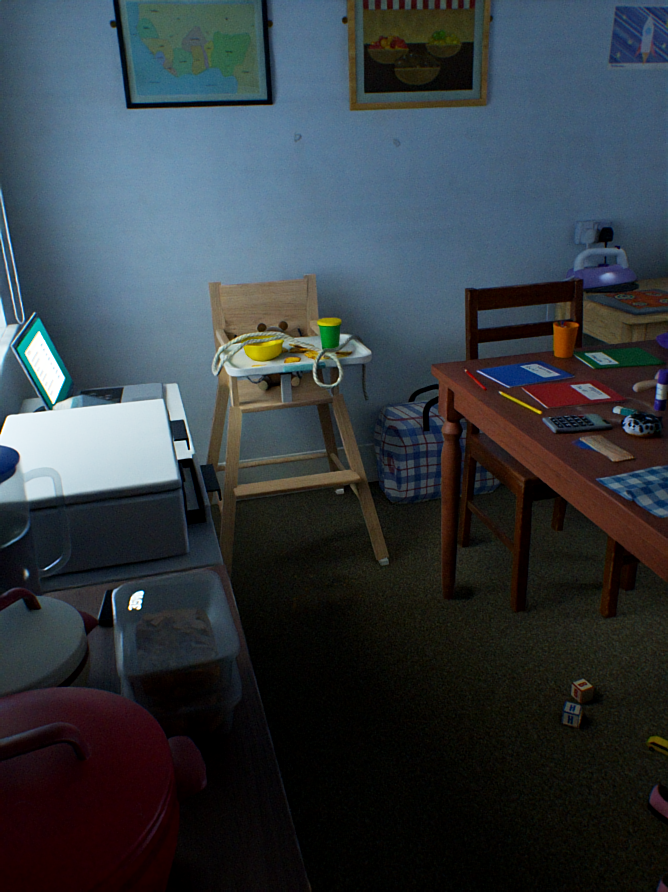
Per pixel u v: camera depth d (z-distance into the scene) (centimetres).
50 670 79.7
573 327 220.7
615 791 176.8
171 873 69.2
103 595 110.1
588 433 172.2
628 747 188.7
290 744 192.9
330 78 270.0
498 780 180.6
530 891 155.1
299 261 289.8
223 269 284.0
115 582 113.1
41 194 260.6
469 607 243.6
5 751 60.2
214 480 147.4
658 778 179.9
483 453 249.4
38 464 132.7
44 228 264.5
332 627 236.3
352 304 300.9
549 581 255.6
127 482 124.8
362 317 303.8
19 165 256.0
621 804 173.5
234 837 72.4
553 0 279.4
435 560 269.8
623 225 317.5
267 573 265.6
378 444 313.5
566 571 260.8
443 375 215.4
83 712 68.3
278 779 78.4
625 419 171.8
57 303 274.0
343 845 165.9
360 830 169.2
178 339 289.0
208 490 143.6
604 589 234.3
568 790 177.4
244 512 307.5
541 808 173.1
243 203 277.5
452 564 242.5
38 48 245.9
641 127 304.6
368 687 211.0
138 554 128.1
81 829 57.2
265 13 256.4
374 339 308.3
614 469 154.7
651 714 198.6
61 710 68.6
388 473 305.9
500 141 292.7
